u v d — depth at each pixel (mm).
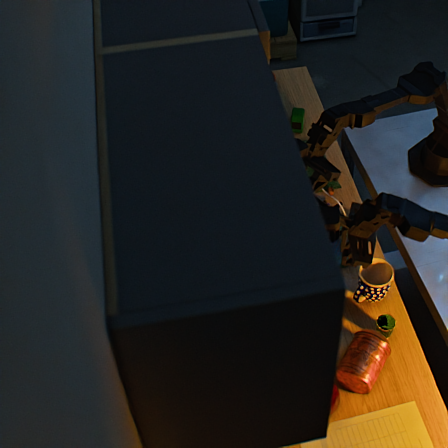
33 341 378
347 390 1593
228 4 1215
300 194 881
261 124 981
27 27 513
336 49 4116
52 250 485
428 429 1516
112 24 1169
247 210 861
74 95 763
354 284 1822
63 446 407
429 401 1568
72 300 539
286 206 866
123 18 1182
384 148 2216
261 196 878
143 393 829
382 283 1803
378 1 4515
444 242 1928
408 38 4203
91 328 620
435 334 2410
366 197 3236
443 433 1508
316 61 4027
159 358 786
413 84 1842
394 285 1819
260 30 1159
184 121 985
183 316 745
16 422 312
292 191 885
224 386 858
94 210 799
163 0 1225
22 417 324
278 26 3920
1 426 286
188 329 760
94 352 614
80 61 881
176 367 806
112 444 626
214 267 795
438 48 4126
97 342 645
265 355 830
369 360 1560
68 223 582
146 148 943
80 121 787
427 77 1842
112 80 1055
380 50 4109
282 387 891
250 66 1081
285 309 775
